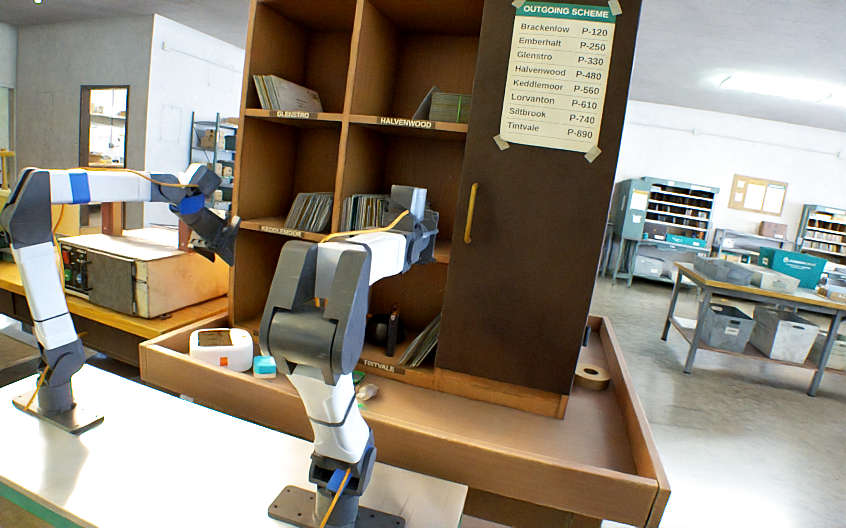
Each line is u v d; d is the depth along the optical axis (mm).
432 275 1326
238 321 1252
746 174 6826
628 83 838
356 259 440
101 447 698
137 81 5438
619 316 4972
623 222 6609
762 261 3807
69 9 5103
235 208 1165
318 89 1327
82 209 6132
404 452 809
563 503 740
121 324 1136
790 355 3241
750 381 3391
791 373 3674
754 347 3538
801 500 1896
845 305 2979
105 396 848
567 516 825
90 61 5630
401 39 1232
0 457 622
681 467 2126
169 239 1384
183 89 5956
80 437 711
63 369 734
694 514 1773
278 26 1156
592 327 1725
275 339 433
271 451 776
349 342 435
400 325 1245
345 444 555
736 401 2981
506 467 758
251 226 1161
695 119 6914
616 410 1085
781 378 3525
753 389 3229
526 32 873
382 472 765
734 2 3123
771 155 6662
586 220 907
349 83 1021
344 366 432
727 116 6760
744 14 3280
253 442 793
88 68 5660
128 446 715
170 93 5754
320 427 534
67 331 739
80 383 877
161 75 5539
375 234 606
